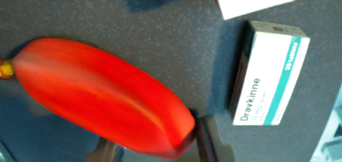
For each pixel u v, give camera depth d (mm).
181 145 139
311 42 134
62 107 116
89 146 199
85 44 128
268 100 141
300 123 176
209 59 145
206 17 130
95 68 115
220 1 84
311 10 122
